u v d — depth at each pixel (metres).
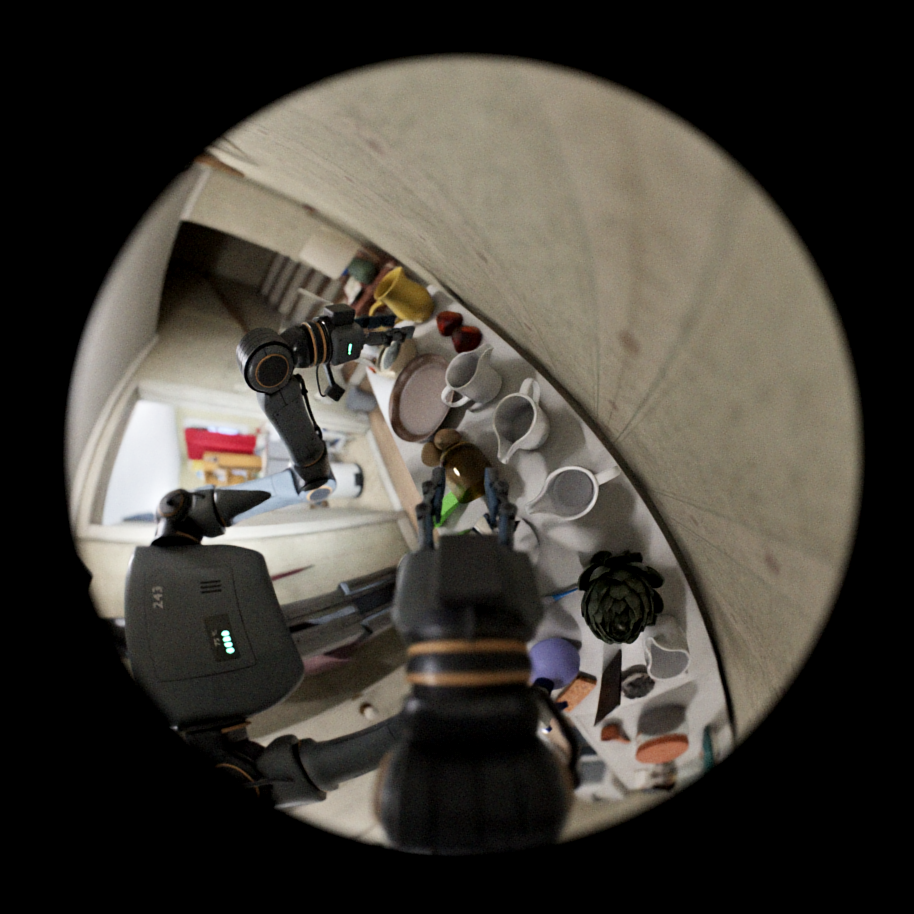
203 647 0.075
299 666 0.159
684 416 0.069
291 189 0.205
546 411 0.333
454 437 0.393
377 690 0.519
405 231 0.187
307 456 0.322
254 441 2.239
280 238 0.690
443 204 0.077
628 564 0.196
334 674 0.562
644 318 0.053
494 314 0.320
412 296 0.426
